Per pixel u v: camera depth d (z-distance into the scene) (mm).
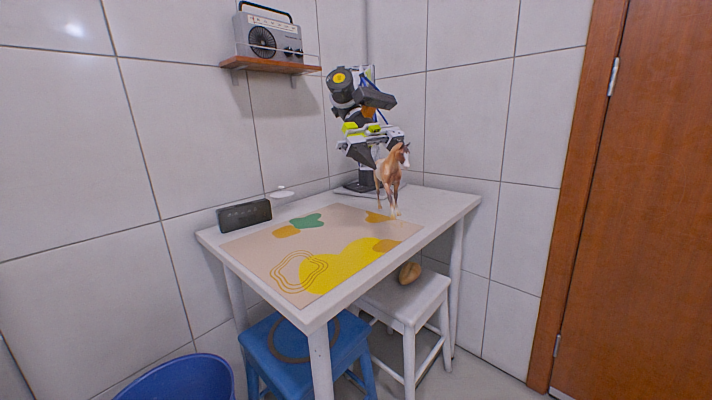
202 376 756
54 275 571
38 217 541
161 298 729
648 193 684
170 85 670
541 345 944
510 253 955
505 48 821
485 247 1013
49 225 554
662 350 736
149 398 699
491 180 943
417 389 1027
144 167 656
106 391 670
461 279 1117
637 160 683
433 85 1006
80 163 574
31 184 528
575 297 849
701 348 683
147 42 624
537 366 971
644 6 618
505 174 905
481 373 1077
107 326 651
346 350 700
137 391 676
